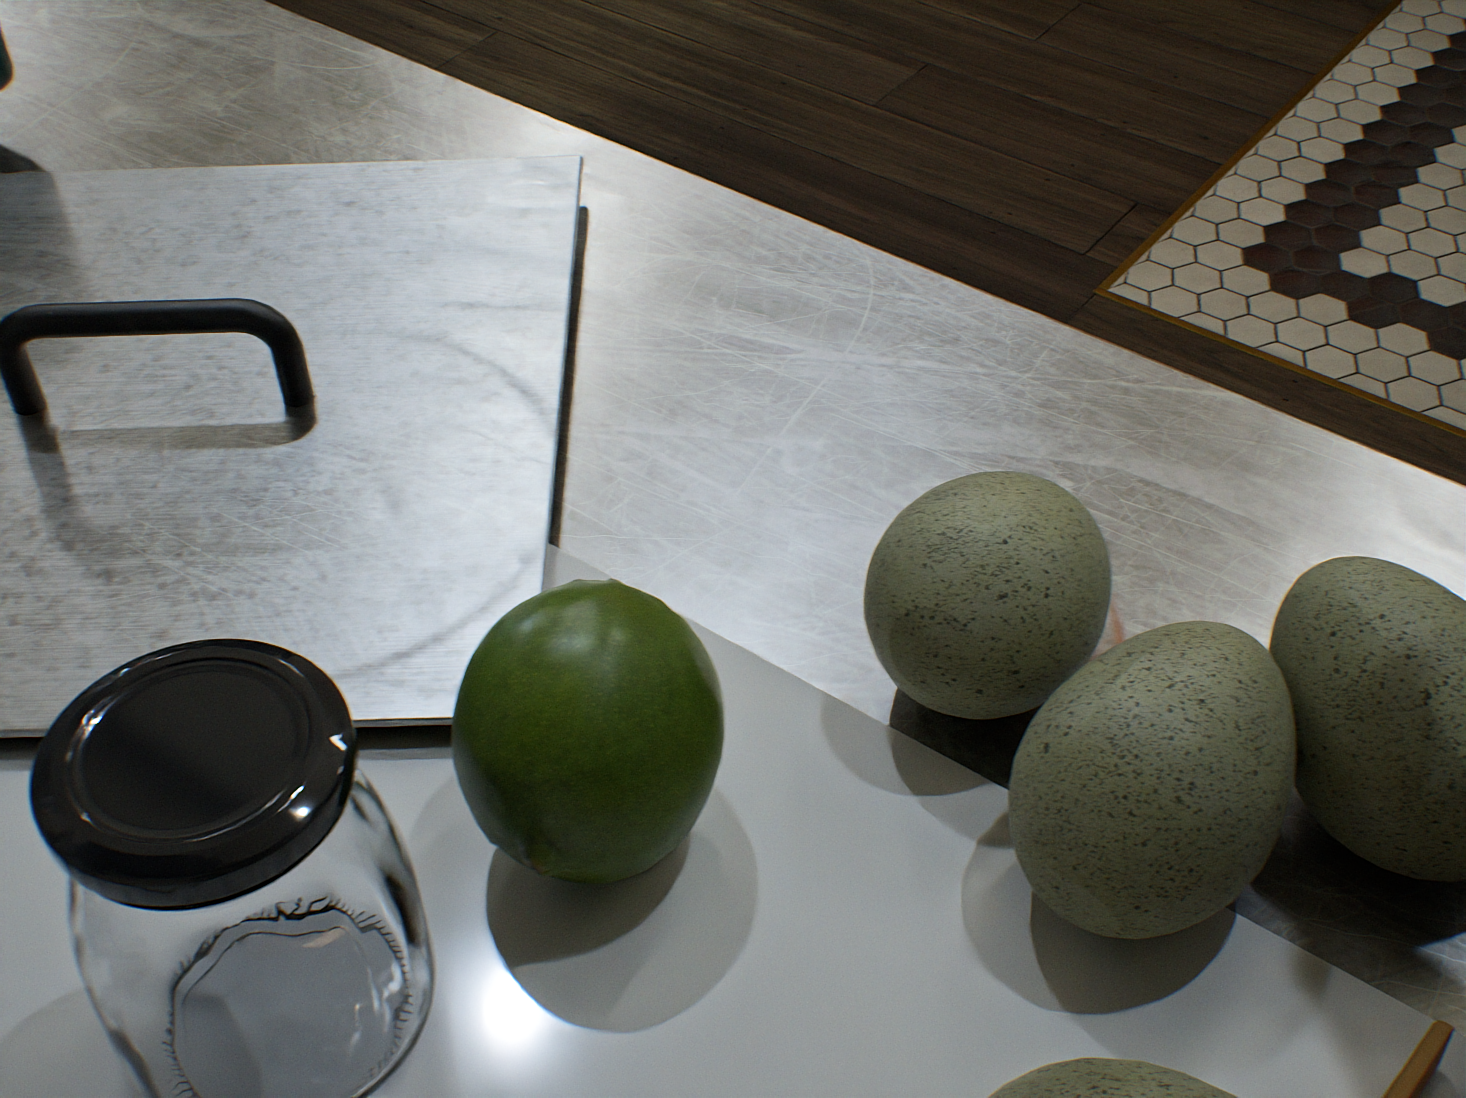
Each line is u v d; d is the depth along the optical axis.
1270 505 0.541
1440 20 2.534
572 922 0.442
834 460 0.560
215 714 0.368
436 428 0.557
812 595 0.520
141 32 0.756
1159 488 0.548
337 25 2.603
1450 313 2.077
